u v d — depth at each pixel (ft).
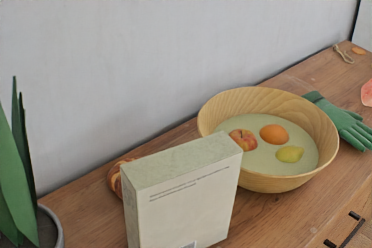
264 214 2.329
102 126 2.523
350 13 4.505
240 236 2.190
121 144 2.736
